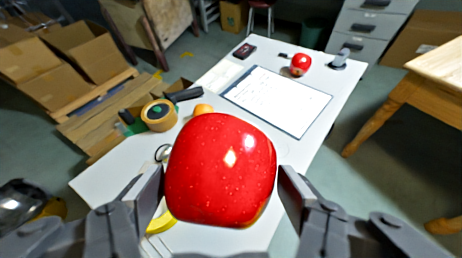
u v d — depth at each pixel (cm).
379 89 180.0
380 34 154.3
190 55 237.6
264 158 10.9
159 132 60.9
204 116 12.3
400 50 184.0
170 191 10.9
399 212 121.2
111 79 198.7
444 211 121.1
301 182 10.2
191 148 10.9
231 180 9.8
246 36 254.2
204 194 9.8
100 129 162.1
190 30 273.6
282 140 56.5
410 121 157.8
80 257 7.5
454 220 102.3
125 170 54.6
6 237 7.0
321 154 145.5
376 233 7.6
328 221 7.5
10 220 106.8
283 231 117.6
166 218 42.3
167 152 53.5
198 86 67.8
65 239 7.4
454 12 175.7
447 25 166.7
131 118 62.6
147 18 177.0
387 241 7.1
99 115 171.7
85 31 199.4
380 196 126.5
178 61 231.9
